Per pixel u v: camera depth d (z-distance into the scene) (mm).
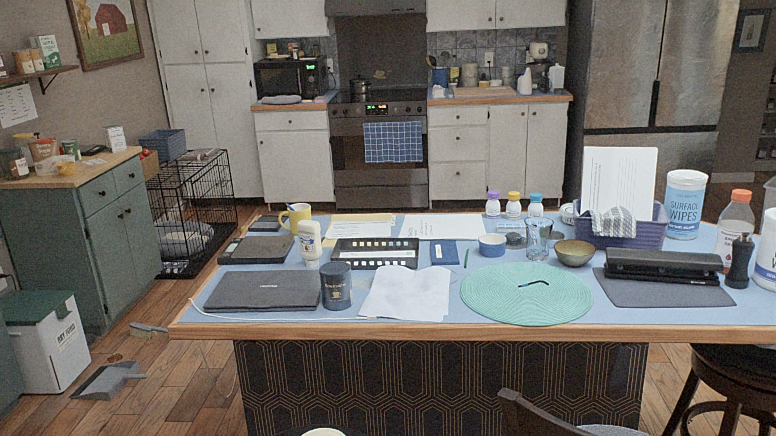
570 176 4670
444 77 4812
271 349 1933
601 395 1895
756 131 4939
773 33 4655
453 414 1970
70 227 2987
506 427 1163
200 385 2797
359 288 1687
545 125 4431
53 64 3275
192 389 2772
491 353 1870
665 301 1536
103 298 3162
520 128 4454
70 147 3213
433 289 1609
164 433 2504
